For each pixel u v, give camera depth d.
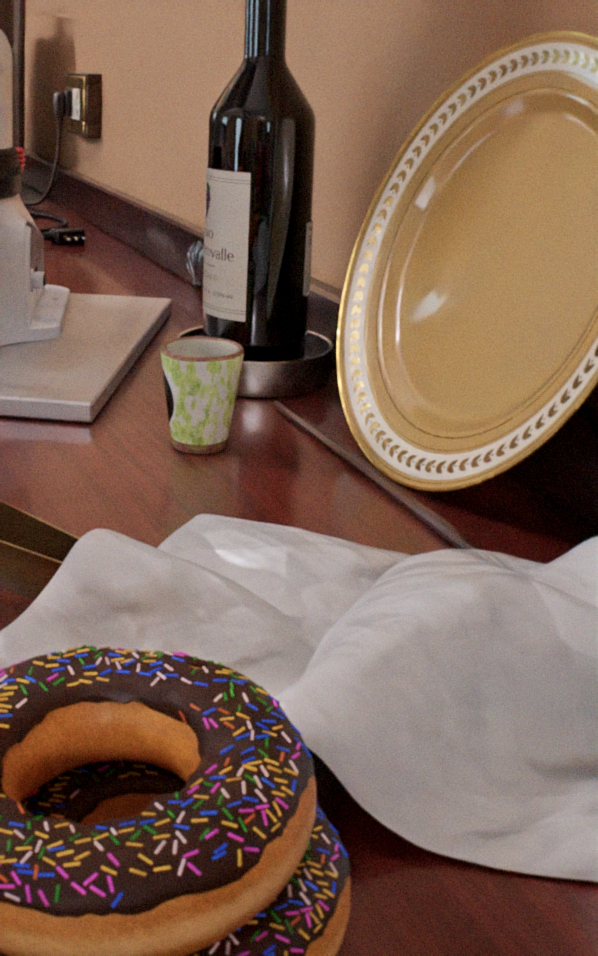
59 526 0.534
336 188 0.857
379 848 0.310
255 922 0.237
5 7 1.632
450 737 0.332
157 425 0.684
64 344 0.813
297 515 0.553
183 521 0.543
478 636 0.349
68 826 0.230
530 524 0.543
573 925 0.274
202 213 1.158
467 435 0.564
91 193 1.474
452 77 0.687
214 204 0.742
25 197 1.751
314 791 0.252
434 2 0.699
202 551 0.495
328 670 0.326
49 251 1.273
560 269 0.546
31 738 0.273
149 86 1.310
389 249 0.687
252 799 0.232
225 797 0.232
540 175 0.582
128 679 0.283
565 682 0.347
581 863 0.291
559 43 0.575
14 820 0.232
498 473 0.520
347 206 0.841
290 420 0.698
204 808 0.229
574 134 0.565
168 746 0.272
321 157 0.879
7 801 0.239
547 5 0.586
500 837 0.309
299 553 0.480
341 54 0.832
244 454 0.637
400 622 0.344
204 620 0.412
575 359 0.505
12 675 0.286
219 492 0.580
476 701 0.345
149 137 1.322
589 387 0.482
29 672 0.287
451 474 0.557
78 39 1.640
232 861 0.219
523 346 0.555
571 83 0.565
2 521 0.493
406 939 0.272
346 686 0.320
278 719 0.266
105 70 1.499
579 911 0.279
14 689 0.280
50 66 1.840
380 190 0.704
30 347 0.802
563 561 0.426
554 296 0.544
